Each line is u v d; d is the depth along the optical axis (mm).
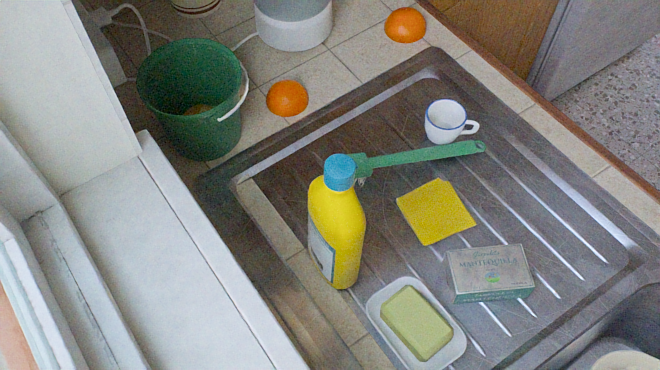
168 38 1090
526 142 944
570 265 836
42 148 580
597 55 2014
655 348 910
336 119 982
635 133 2045
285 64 1054
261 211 896
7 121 536
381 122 983
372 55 1058
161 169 652
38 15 481
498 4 1534
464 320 801
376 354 777
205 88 974
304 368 533
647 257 835
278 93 978
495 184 912
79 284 546
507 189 907
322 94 1014
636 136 2039
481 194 904
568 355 863
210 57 919
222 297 571
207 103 1000
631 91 2142
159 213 623
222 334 552
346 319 803
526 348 775
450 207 884
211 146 911
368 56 1057
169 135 904
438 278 834
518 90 1003
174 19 1123
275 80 1035
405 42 1068
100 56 763
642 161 1985
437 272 839
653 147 2013
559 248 853
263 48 1076
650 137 2034
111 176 650
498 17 1571
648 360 873
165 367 538
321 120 981
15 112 534
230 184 921
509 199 898
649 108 2099
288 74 1041
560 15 1787
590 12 1728
